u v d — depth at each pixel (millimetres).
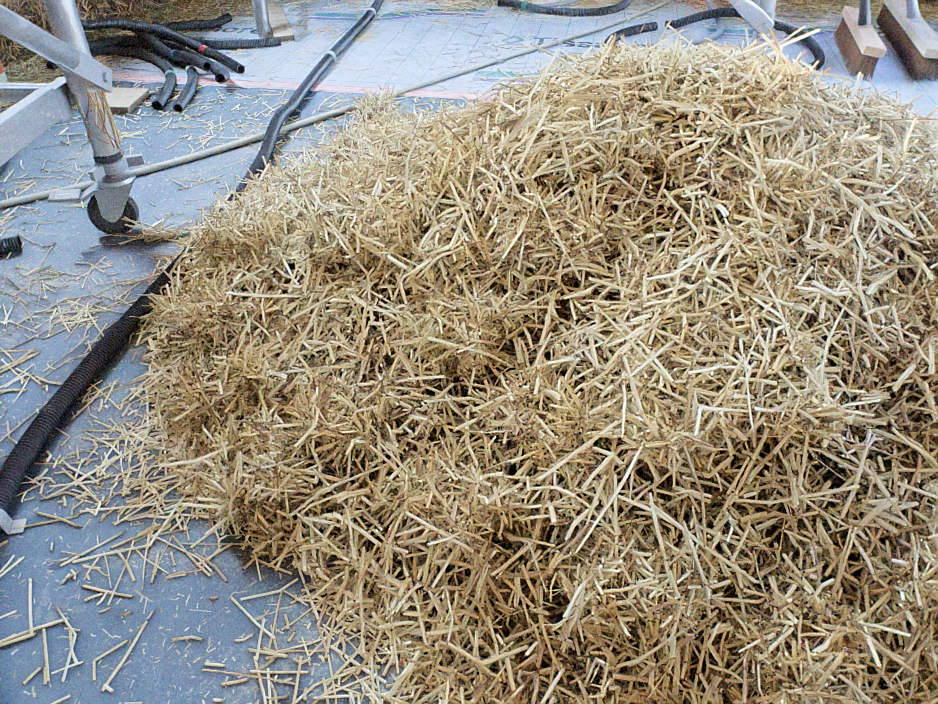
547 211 1016
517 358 973
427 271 1041
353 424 945
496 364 974
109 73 1392
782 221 1017
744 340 875
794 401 827
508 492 850
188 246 1330
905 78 2279
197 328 1153
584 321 988
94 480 1029
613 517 816
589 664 781
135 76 2355
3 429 1114
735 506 830
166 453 1069
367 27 2751
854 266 924
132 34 2703
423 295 1035
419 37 2649
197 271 1357
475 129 1150
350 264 1102
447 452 898
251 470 949
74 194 1496
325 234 1126
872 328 889
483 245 1057
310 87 2214
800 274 930
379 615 847
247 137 1925
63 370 1221
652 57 1148
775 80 1056
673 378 867
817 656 732
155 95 2224
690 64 1124
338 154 1568
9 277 1445
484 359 974
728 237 935
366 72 2355
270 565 917
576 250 991
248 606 878
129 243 1541
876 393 886
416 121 1563
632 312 935
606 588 797
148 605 879
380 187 1139
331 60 2408
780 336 883
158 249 1521
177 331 1200
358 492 915
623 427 784
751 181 991
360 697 791
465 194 1069
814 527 819
